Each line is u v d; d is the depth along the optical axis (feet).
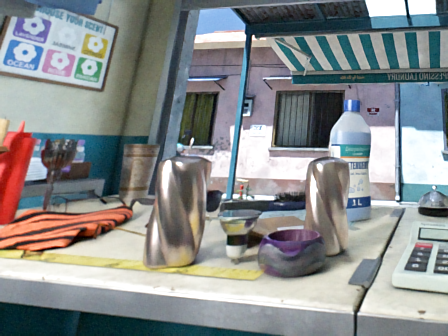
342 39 15.115
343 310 1.112
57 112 6.806
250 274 1.362
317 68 17.766
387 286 1.280
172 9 9.004
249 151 22.778
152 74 8.534
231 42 23.658
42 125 6.534
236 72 24.638
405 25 13.400
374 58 16.337
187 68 8.757
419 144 21.039
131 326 2.844
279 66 24.184
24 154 2.224
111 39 7.997
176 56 8.533
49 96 6.673
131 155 3.092
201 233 1.534
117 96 8.127
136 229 2.051
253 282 1.294
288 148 22.247
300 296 1.182
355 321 1.112
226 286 1.253
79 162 3.271
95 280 1.289
